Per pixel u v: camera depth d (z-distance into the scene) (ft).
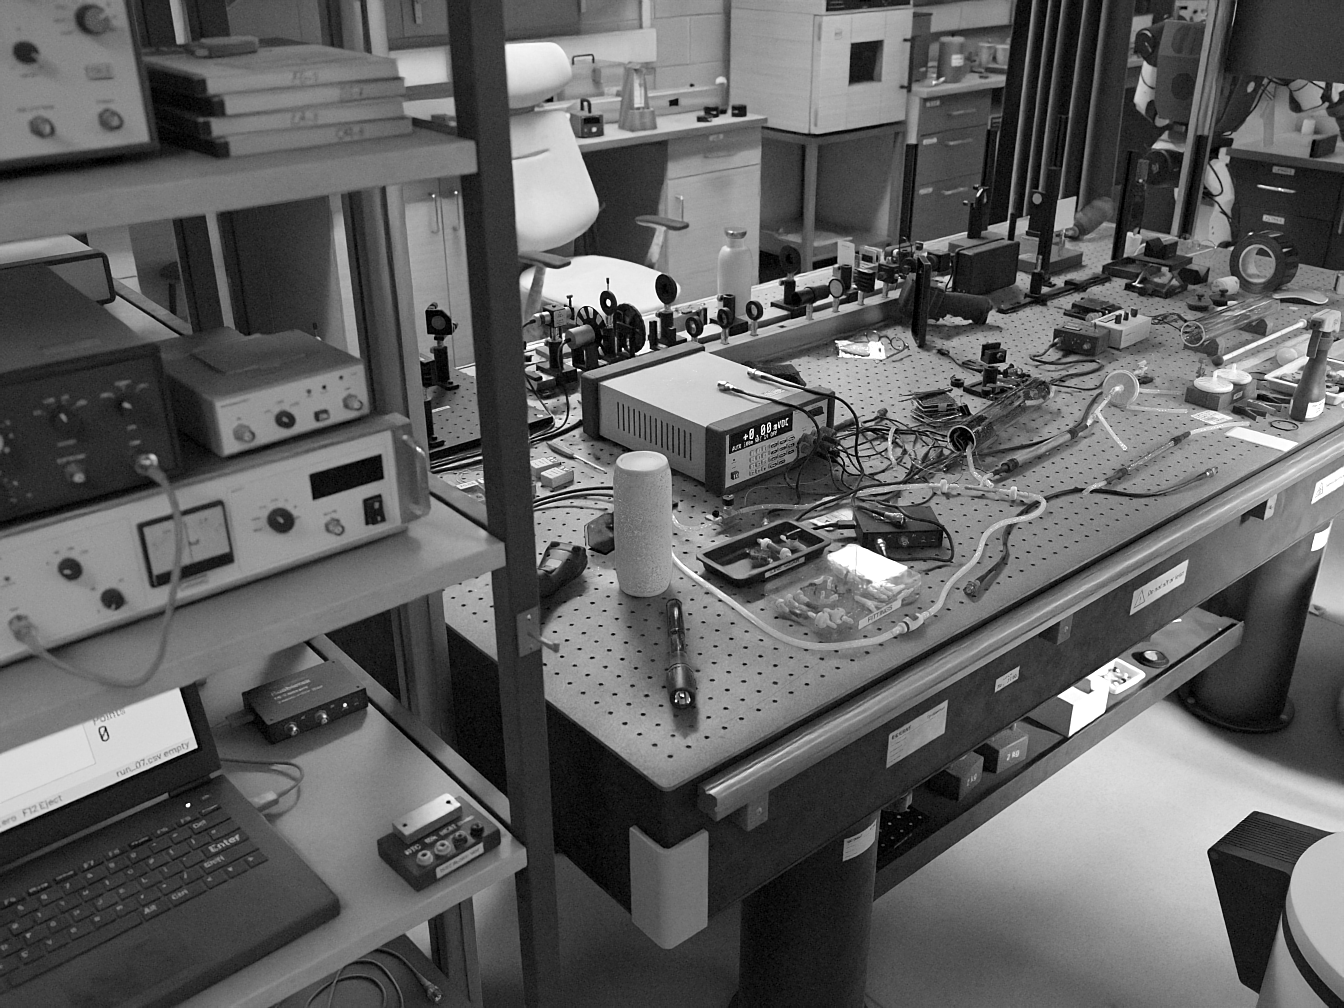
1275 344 8.026
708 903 4.423
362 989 4.505
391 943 4.703
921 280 8.026
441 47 15.588
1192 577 6.262
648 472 4.909
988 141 10.466
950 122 19.253
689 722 4.371
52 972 3.266
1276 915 4.790
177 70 2.738
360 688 4.405
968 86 19.143
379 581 3.154
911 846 6.817
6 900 3.493
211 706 4.468
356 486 3.228
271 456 3.042
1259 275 9.110
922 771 5.117
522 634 3.484
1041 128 12.009
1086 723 7.792
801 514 5.792
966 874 7.864
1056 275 9.504
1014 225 9.836
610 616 5.017
